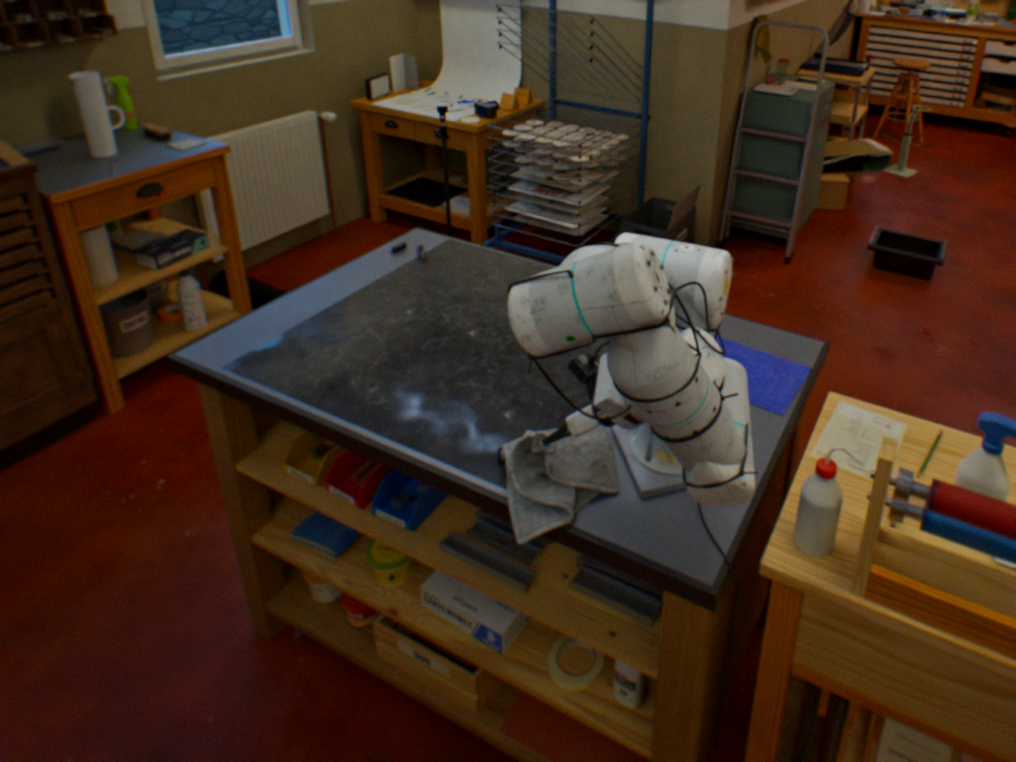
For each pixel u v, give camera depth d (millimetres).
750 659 1973
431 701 1698
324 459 1665
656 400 912
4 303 2401
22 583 2071
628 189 4075
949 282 4047
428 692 1716
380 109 4047
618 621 1403
